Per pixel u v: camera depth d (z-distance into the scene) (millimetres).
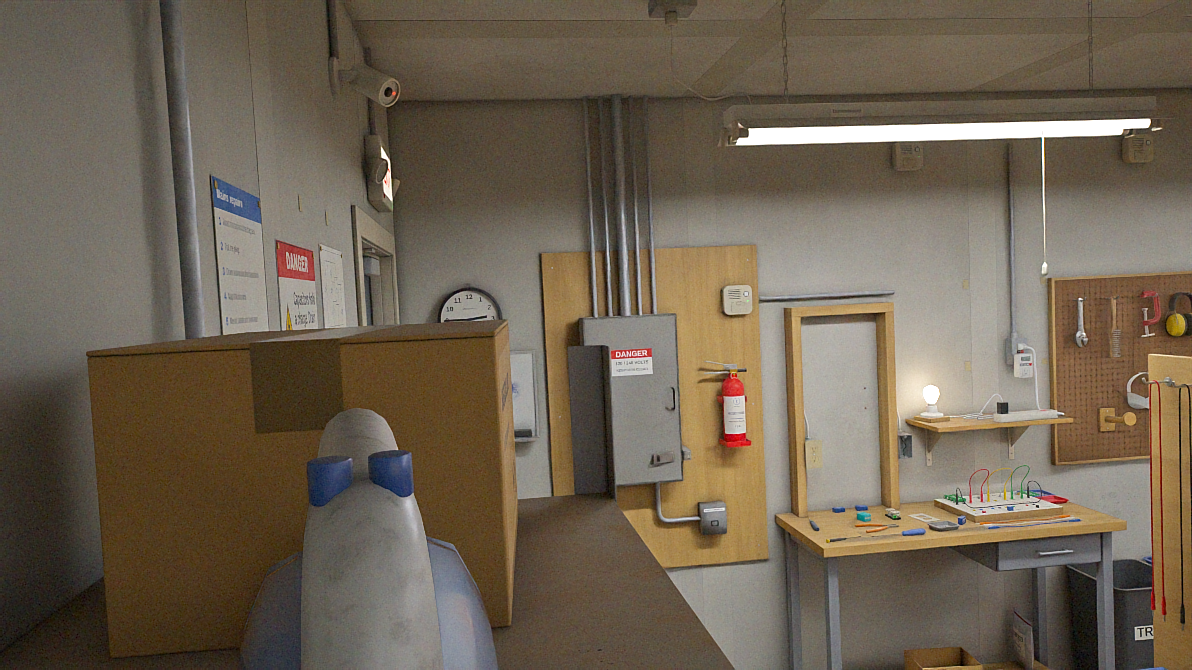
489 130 3343
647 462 3356
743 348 3514
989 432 3709
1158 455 2067
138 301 732
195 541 476
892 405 3544
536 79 3055
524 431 3345
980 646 3749
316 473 230
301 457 478
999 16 2588
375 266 2888
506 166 3359
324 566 214
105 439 469
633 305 3439
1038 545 3263
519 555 628
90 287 642
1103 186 3734
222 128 1018
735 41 2705
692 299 3474
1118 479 3810
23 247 549
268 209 1226
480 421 484
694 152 3465
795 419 3487
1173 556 2041
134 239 731
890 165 3589
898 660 3697
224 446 474
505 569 490
